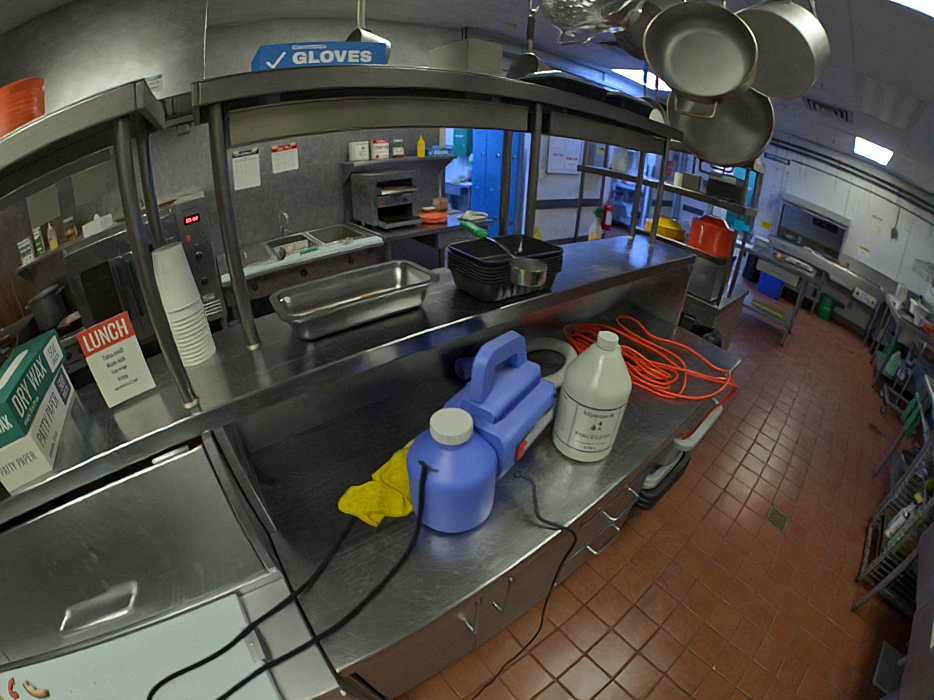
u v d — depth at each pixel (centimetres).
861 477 182.8
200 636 44.2
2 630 19.7
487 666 120.0
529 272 69.5
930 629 39.5
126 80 86.1
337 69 45.7
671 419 102.3
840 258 400.7
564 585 149.8
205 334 59.7
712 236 168.1
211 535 51.0
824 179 377.7
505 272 77.0
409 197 277.1
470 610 85.6
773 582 135.9
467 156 527.8
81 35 53.4
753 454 212.0
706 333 168.2
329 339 67.3
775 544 154.1
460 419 66.1
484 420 72.1
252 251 245.2
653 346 136.9
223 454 56.2
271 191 253.8
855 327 415.3
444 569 65.9
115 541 40.5
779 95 70.3
